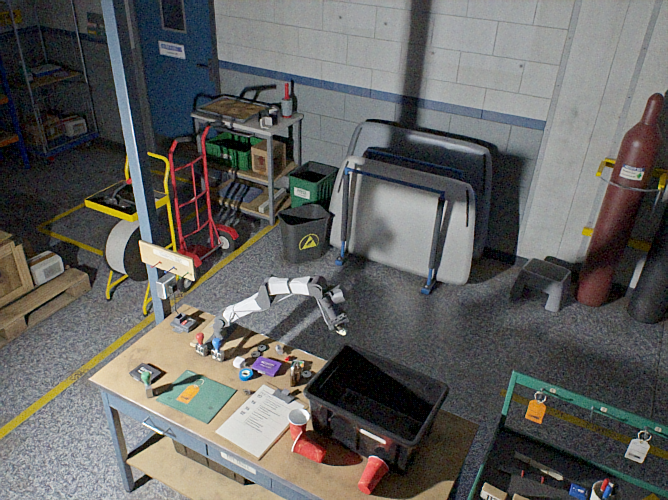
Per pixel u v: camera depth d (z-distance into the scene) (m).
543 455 2.110
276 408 2.376
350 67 4.587
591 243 4.077
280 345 2.659
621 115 3.806
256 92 5.143
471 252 4.155
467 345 3.870
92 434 3.209
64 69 6.085
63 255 4.661
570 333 3.998
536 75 3.949
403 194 4.223
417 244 4.324
